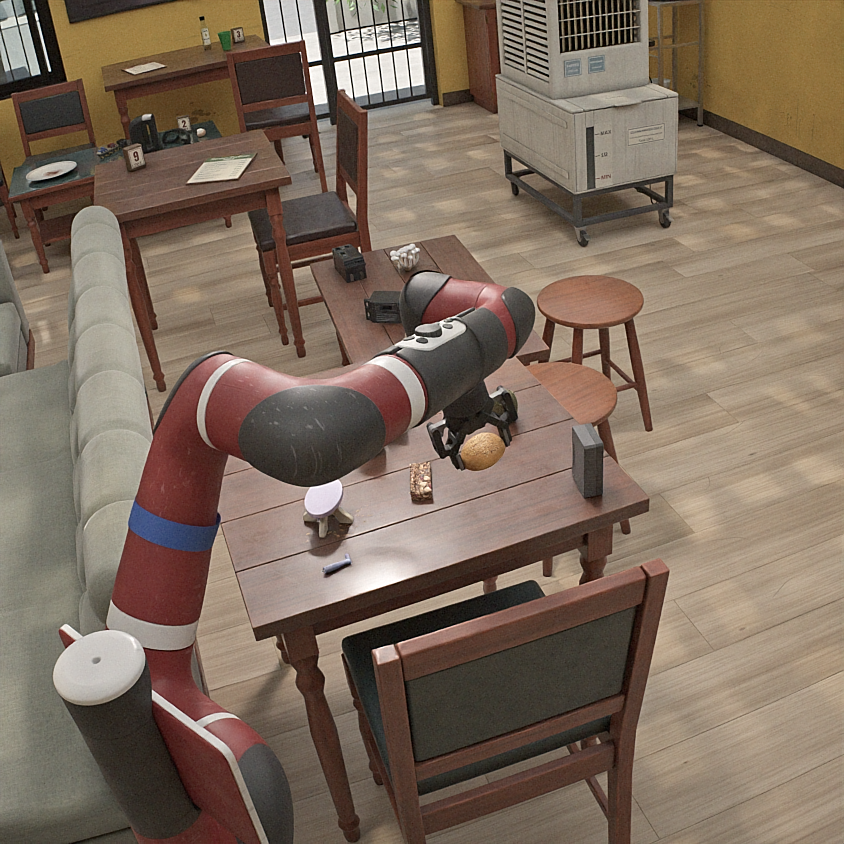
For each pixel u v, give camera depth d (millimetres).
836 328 3435
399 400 993
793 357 3295
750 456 2847
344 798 1804
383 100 6438
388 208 4916
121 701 754
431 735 1343
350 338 2804
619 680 1422
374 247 4496
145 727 785
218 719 1002
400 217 4789
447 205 4863
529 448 1742
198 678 2030
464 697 1305
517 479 1668
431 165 5436
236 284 4316
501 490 1650
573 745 1849
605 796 1739
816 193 4573
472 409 1400
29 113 5288
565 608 1235
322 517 1563
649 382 3256
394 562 1522
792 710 2045
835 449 2825
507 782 1526
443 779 1506
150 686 787
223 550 2748
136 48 5634
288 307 3540
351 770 2060
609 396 2381
